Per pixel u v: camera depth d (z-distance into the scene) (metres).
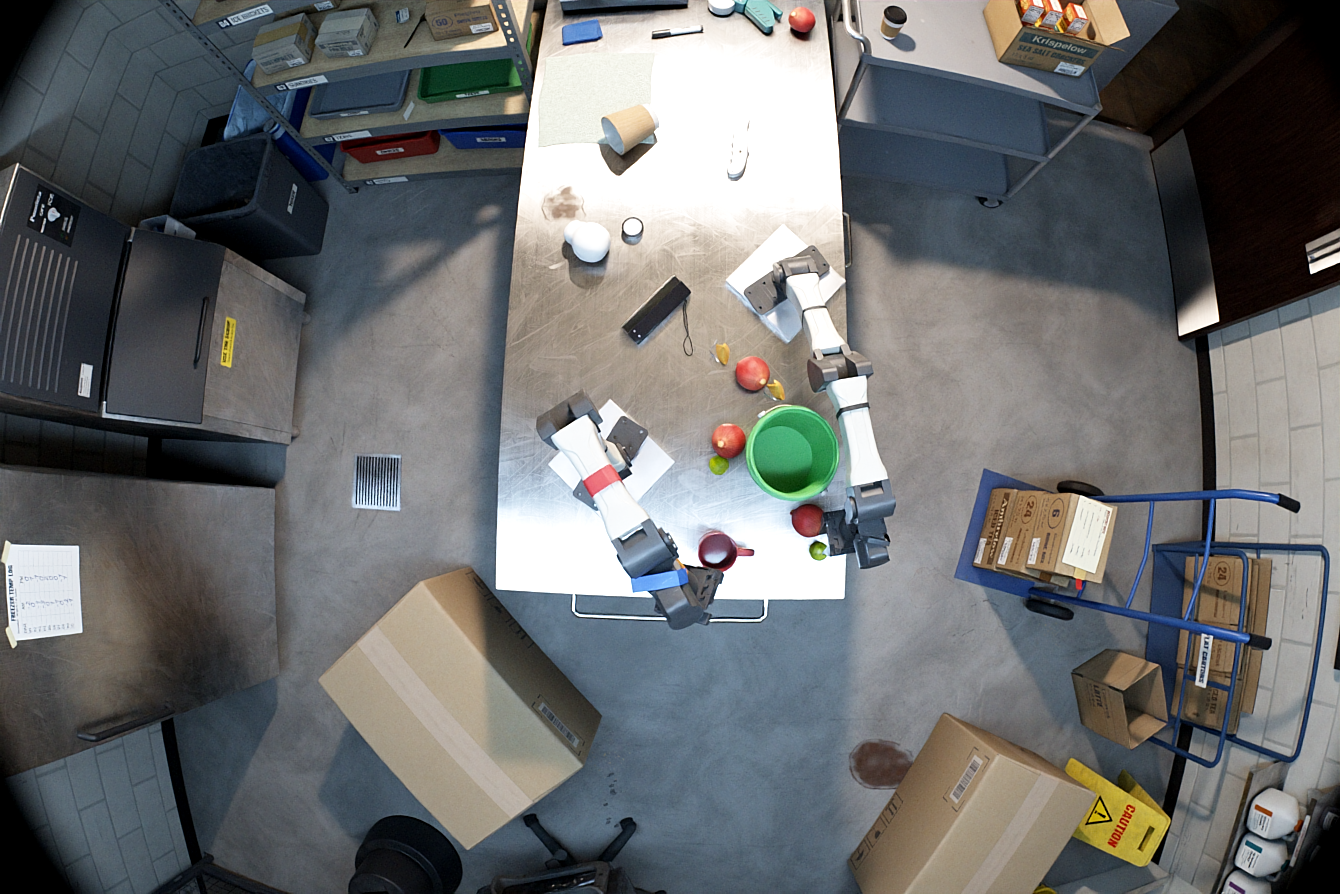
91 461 1.933
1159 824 1.708
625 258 1.560
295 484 2.407
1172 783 2.241
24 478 0.985
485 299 2.472
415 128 2.059
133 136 1.945
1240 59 1.744
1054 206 2.518
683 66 1.610
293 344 2.260
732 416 1.526
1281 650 1.732
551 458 1.518
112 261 1.402
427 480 2.411
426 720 1.825
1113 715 2.030
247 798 2.274
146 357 1.523
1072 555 1.787
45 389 1.165
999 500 2.302
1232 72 1.825
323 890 2.236
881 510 1.156
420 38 1.648
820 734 2.325
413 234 2.498
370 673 1.837
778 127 1.593
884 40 1.656
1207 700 2.070
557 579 1.493
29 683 0.910
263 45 1.533
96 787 1.646
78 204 1.204
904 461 2.418
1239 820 1.528
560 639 2.359
